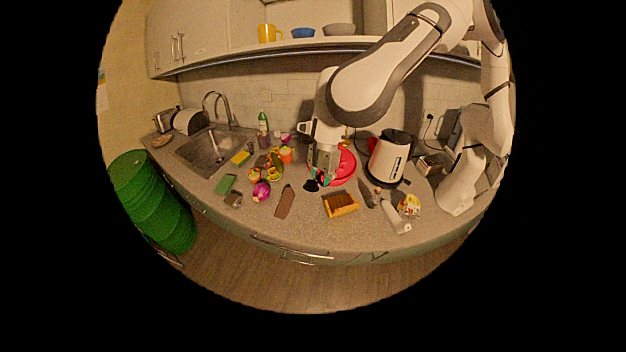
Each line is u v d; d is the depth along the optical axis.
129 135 0.496
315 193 0.416
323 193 0.414
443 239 0.213
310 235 0.269
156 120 0.720
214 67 0.856
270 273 0.449
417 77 0.564
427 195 0.307
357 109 0.137
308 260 0.471
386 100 0.128
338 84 0.153
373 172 0.436
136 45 0.509
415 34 0.116
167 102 0.942
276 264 0.532
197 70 0.915
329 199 0.381
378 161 0.418
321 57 0.662
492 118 0.119
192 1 0.393
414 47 0.116
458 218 0.147
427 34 0.108
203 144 0.839
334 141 0.248
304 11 0.582
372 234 0.244
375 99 0.129
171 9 0.435
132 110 0.551
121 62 0.380
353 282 0.346
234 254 0.546
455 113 0.541
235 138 0.868
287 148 0.575
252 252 0.602
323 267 0.511
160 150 0.559
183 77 0.998
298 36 0.409
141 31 0.518
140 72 0.613
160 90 0.855
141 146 0.613
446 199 0.228
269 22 0.640
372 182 0.427
